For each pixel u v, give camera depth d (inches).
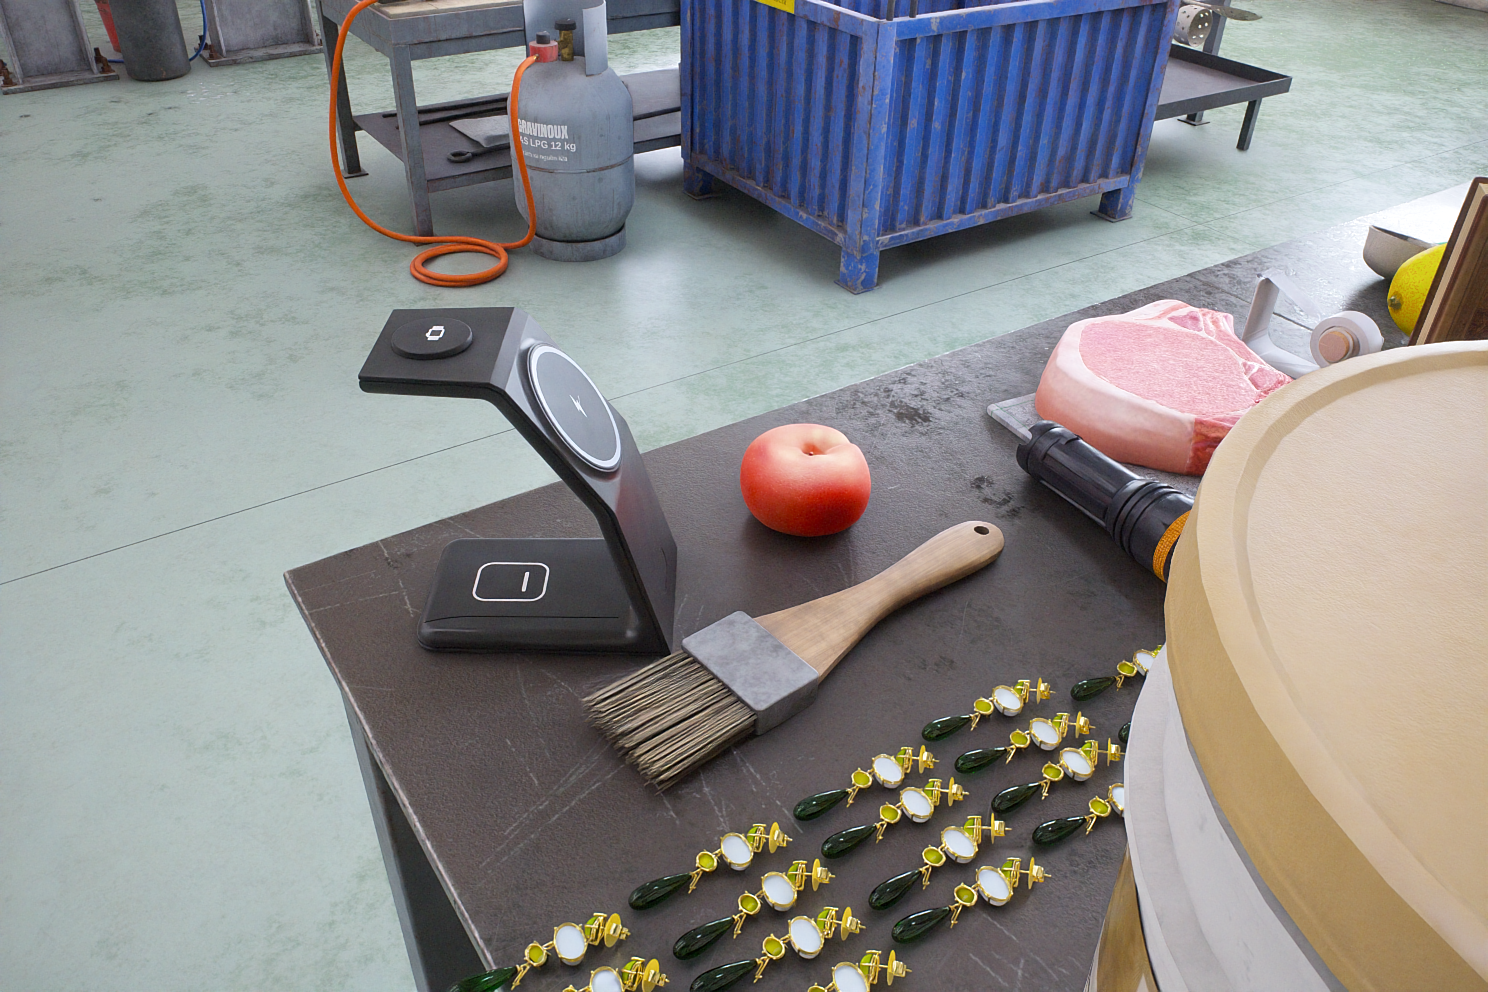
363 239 114.50
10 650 64.56
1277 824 5.91
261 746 59.24
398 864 23.44
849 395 26.73
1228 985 6.98
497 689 18.56
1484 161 145.53
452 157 115.21
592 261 111.29
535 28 104.94
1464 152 148.37
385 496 78.00
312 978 48.56
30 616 66.98
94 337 96.02
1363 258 33.03
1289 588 7.06
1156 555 20.58
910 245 116.62
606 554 20.90
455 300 103.43
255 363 92.92
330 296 103.53
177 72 160.31
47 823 54.75
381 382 16.55
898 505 23.11
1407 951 5.14
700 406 88.98
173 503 76.70
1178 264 114.54
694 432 85.81
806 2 99.38
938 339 99.44
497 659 19.13
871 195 101.33
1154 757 8.54
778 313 102.84
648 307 103.19
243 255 110.64
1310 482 8.05
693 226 119.32
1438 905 5.08
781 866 15.87
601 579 20.30
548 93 102.00
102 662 63.99
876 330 100.55
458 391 16.53
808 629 19.14
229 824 55.08
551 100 101.94
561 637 19.11
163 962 48.93
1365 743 6.00
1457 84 177.37
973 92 103.56
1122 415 24.06
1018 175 111.56
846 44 97.14
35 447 81.91
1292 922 6.04
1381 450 8.43
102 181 126.61
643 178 130.93
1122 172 121.34
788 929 14.91
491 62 171.17
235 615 67.59
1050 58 106.50
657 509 20.72
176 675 63.33
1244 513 7.68
